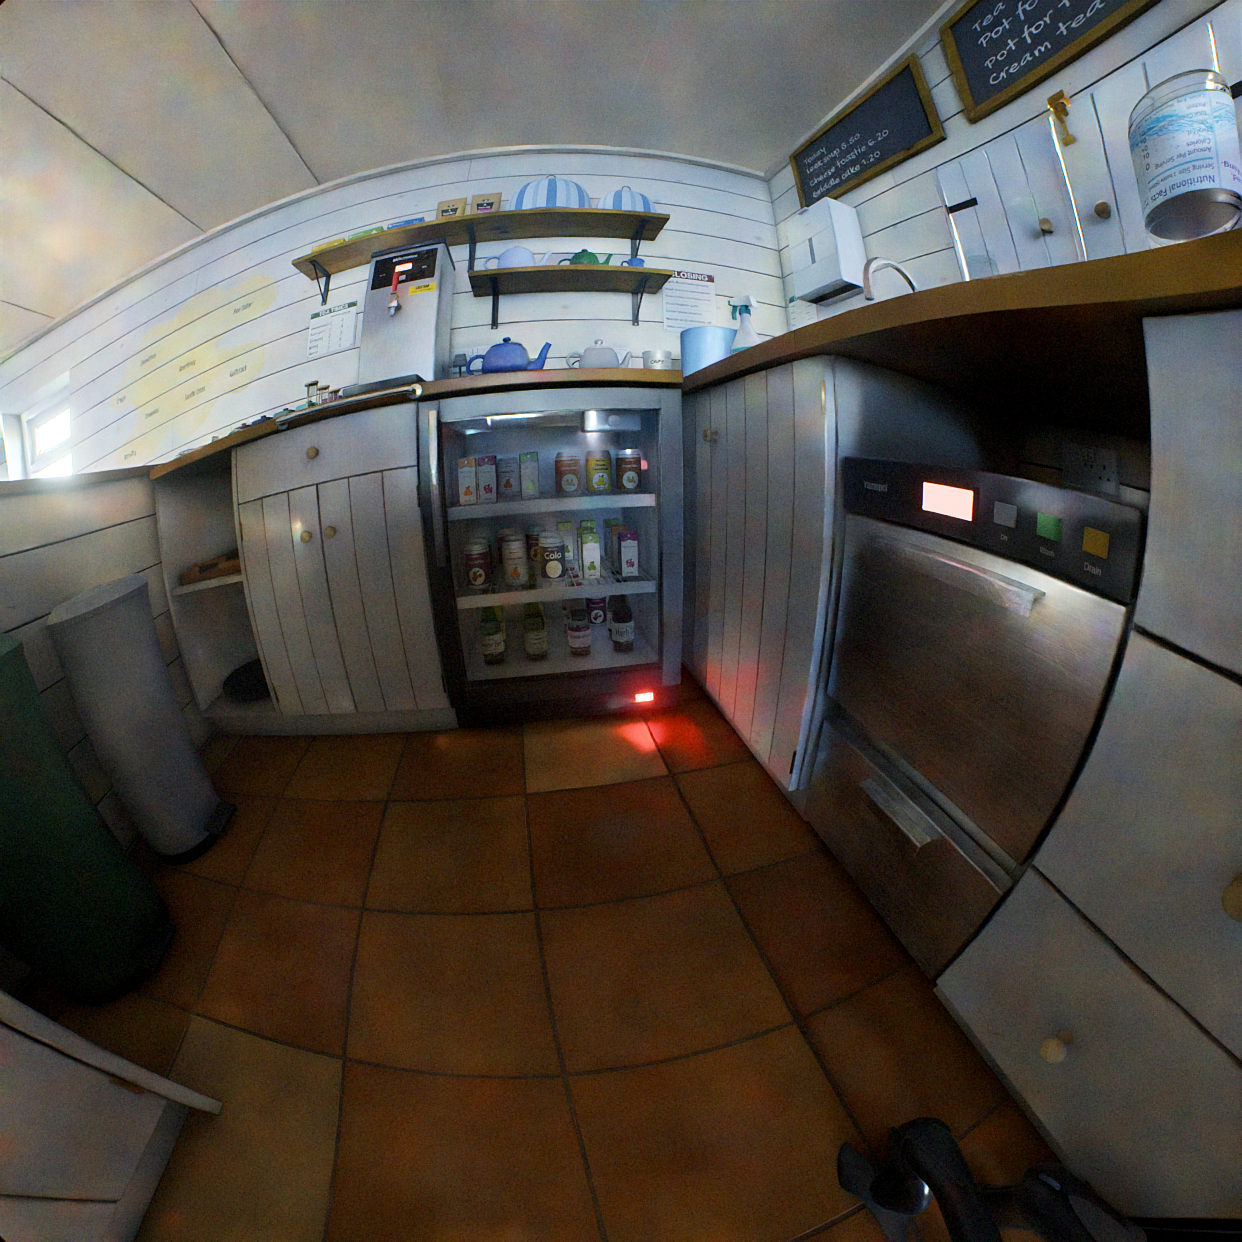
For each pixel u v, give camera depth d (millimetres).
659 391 974
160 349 832
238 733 1045
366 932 550
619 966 561
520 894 699
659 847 821
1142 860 137
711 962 560
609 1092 336
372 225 1013
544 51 459
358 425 858
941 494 431
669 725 1245
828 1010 433
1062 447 553
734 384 856
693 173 1201
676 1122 284
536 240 1226
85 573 432
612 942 608
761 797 945
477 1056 371
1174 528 133
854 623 640
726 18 334
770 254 1405
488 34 354
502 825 871
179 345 876
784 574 781
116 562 556
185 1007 224
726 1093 324
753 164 1151
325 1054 286
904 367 549
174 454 1058
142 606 499
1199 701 114
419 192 1004
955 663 442
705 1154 229
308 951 464
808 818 796
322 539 927
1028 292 188
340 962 469
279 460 822
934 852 458
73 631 311
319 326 1126
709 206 1281
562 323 1376
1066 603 279
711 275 1405
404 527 966
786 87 589
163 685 558
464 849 794
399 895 652
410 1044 361
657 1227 132
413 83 468
